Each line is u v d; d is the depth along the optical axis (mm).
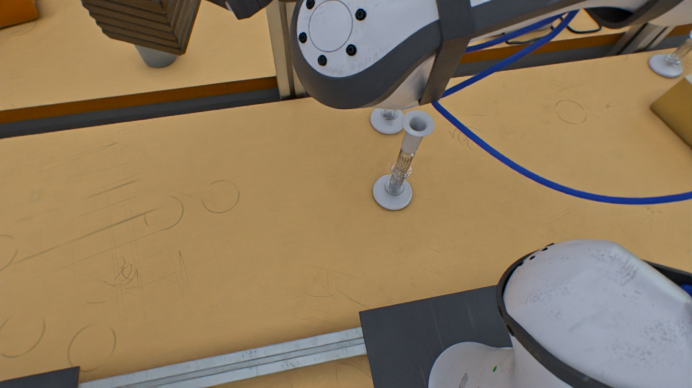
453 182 732
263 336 585
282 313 602
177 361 563
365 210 696
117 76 828
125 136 753
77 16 915
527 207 712
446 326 559
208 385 515
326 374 563
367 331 551
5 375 546
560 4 197
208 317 595
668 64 893
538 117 820
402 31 216
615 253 223
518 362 267
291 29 247
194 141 754
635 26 926
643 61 919
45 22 900
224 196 698
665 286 210
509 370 327
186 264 634
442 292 629
